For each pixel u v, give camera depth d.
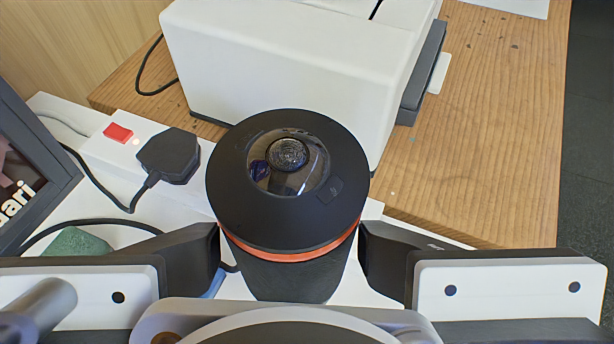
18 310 0.067
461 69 0.572
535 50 0.600
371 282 0.141
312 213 0.125
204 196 0.342
